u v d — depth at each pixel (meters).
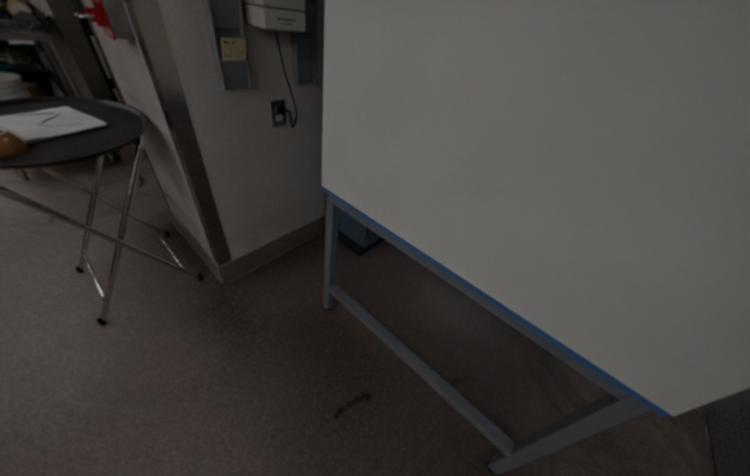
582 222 0.462
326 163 0.878
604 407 0.590
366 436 1.028
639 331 0.470
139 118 1.107
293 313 1.389
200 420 1.001
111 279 1.149
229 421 1.010
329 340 1.302
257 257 1.556
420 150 0.620
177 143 0.981
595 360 0.543
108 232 1.652
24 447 0.887
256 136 1.187
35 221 1.645
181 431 0.970
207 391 1.075
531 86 0.433
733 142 0.323
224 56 0.912
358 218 0.908
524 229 0.533
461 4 0.452
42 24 1.855
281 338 1.279
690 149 0.348
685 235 0.383
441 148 0.583
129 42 0.882
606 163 0.409
